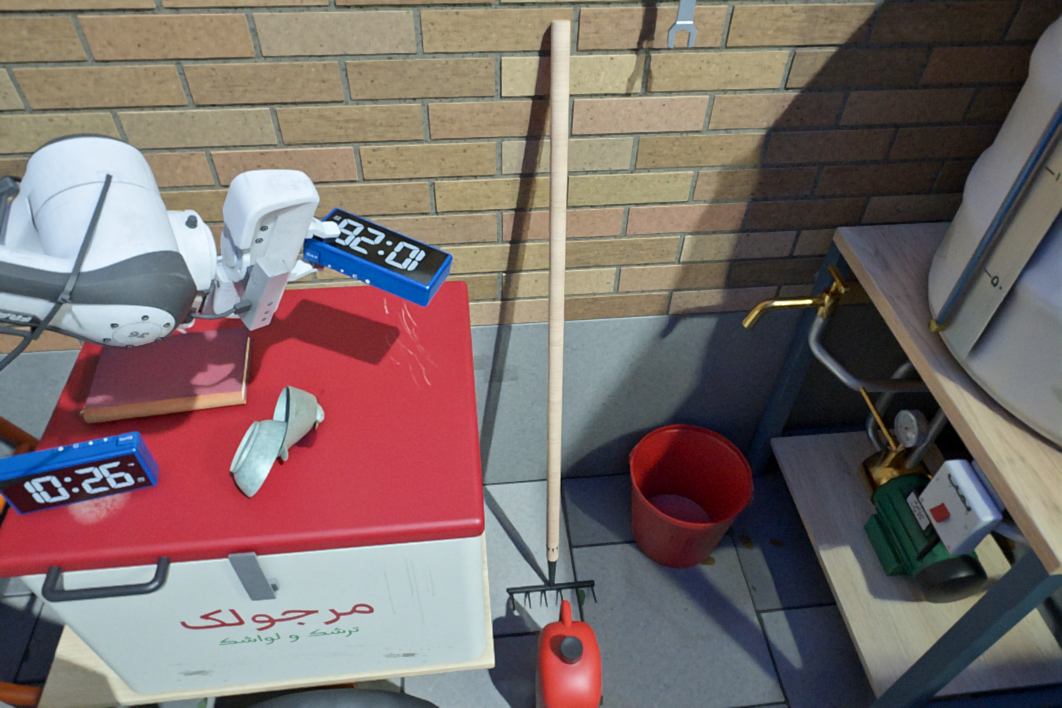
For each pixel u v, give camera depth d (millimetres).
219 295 790
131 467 862
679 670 1568
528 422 1724
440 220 1289
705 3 1072
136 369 1000
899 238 1366
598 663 1322
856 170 1311
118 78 1052
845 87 1195
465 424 980
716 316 1539
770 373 1694
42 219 572
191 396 970
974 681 1395
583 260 1390
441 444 956
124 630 974
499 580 1701
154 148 1137
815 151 1274
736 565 1744
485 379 1598
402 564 932
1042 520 945
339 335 1091
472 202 1269
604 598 1677
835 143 1266
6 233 597
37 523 860
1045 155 909
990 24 1142
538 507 1841
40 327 533
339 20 1030
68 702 1122
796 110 1213
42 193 572
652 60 1122
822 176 1312
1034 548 945
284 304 1136
